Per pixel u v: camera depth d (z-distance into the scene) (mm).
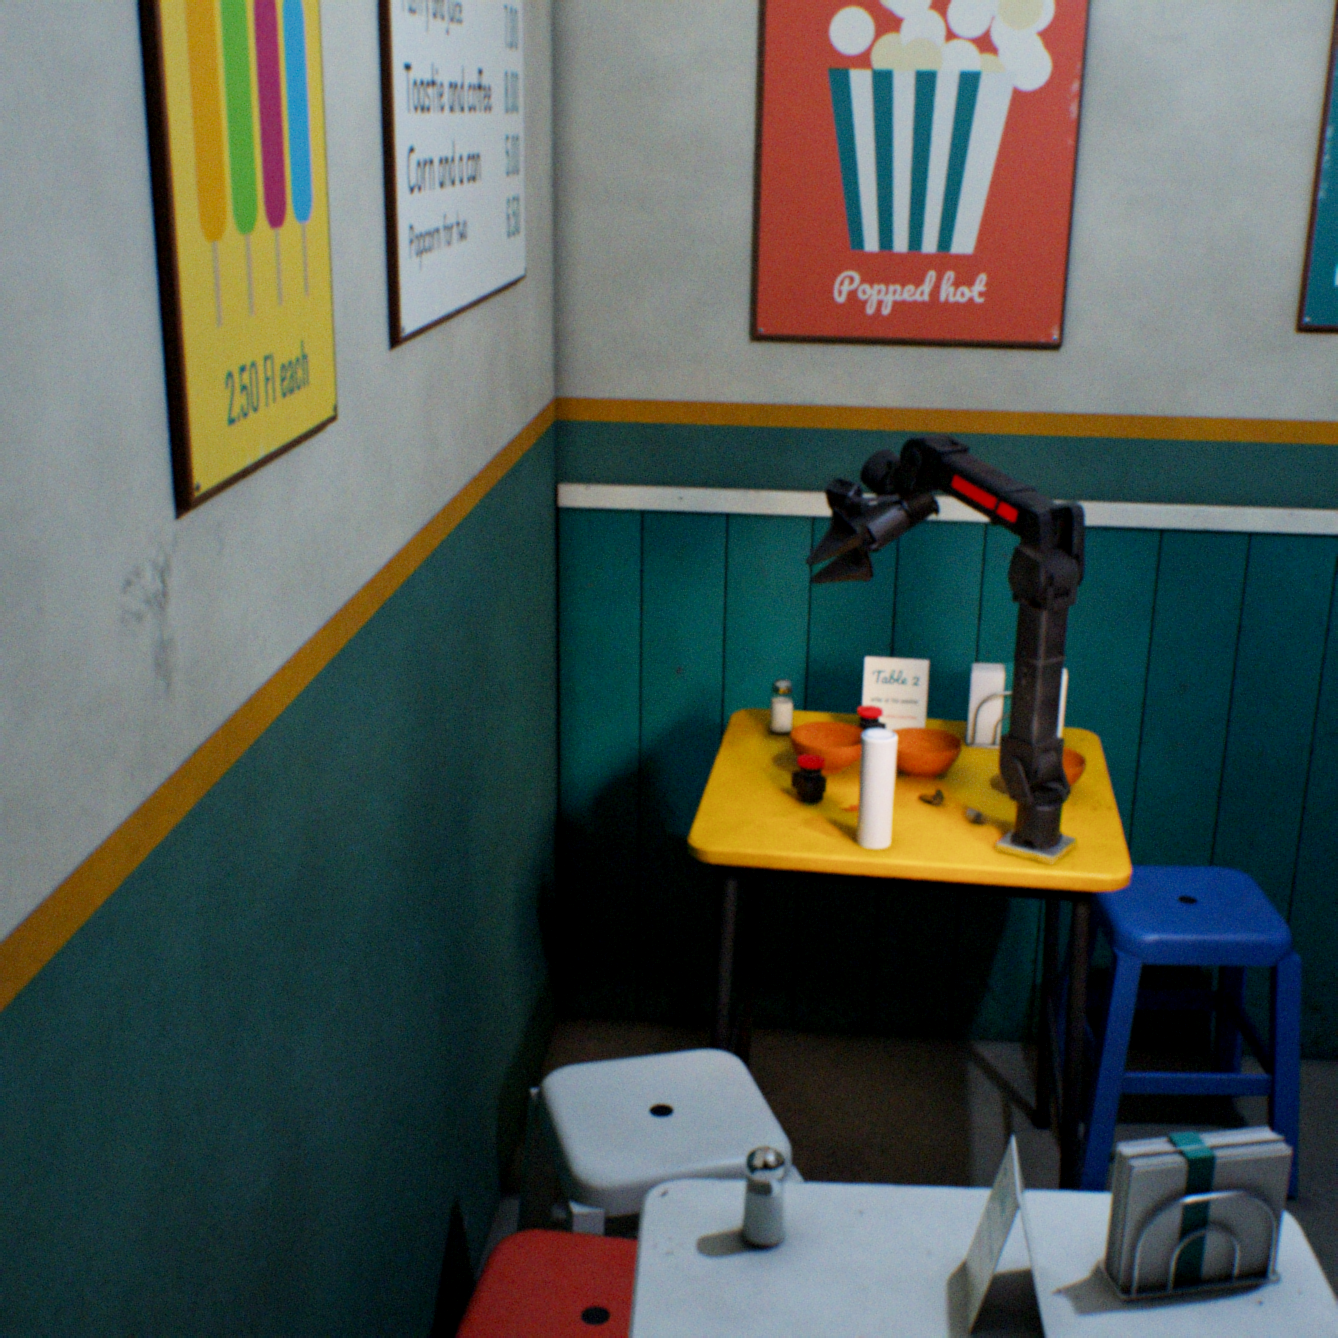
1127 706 3139
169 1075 1339
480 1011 2607
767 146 2899
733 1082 2336
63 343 1103
